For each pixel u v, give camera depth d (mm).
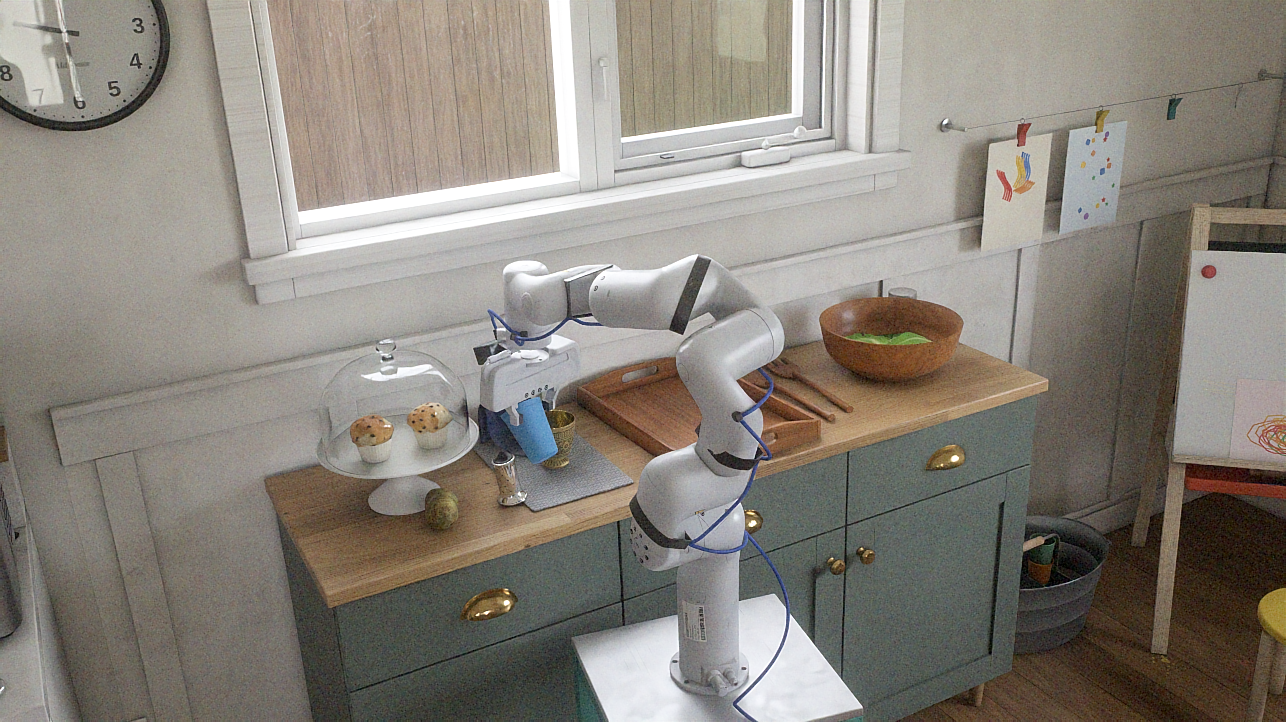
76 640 2100
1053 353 3129
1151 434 3174
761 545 2207
